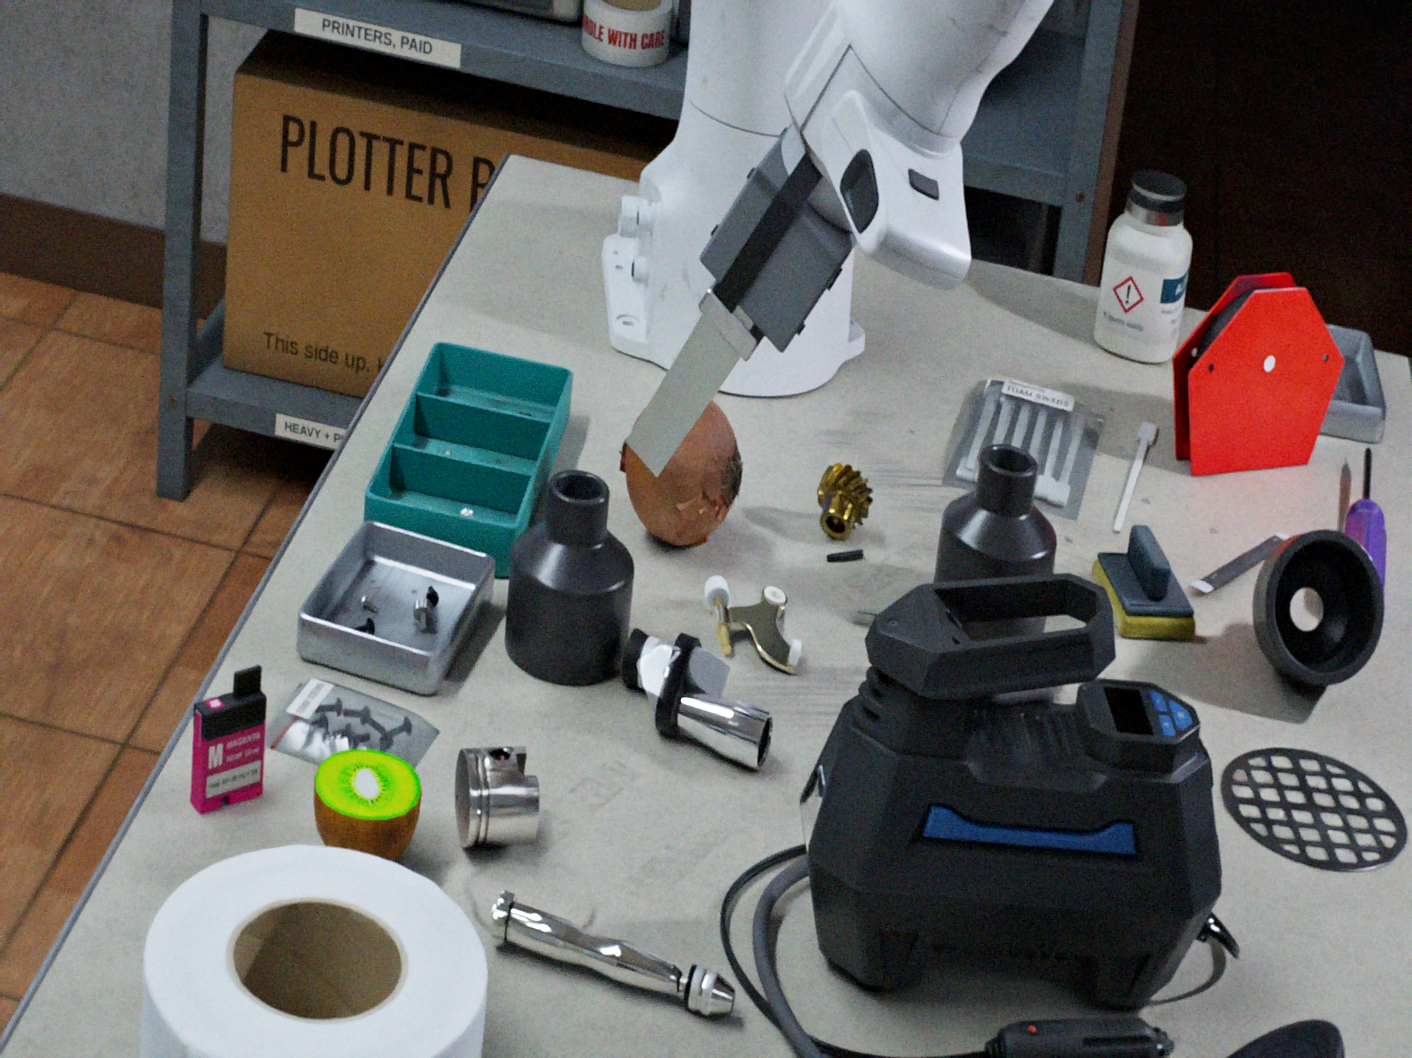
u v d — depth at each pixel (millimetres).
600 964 1408
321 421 3491
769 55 1894
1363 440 2040
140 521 3504
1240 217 4831
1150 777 1407
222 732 1470
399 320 3508
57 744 3101
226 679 1584
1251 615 1813
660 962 1405
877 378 2011
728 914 1476
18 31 3885
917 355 2051
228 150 3889
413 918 1334
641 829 1526
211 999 1265
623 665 1625
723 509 1754
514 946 1429
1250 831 1609
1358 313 4574
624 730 1601
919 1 1435
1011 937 1416
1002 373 2047
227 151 3890
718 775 1579
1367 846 1614
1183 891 1413
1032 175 3252
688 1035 1392
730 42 1899
